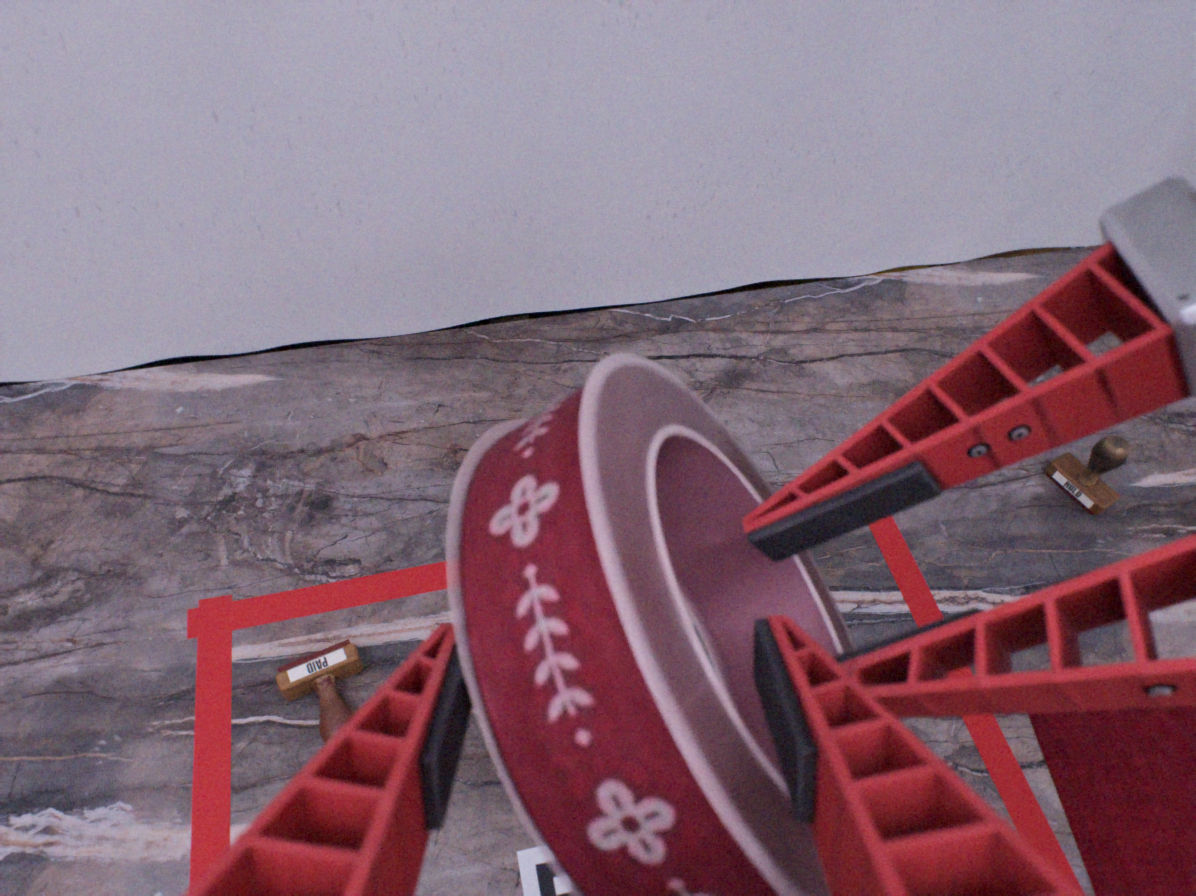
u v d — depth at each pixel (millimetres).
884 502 146
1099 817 611
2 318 719
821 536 153
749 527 154
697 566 192
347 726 104
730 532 187
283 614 664
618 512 122
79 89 593
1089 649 688
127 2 553
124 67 586
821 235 875
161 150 638
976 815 86
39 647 638
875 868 79
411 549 703
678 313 879
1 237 660
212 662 638
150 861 560
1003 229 932
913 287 923
